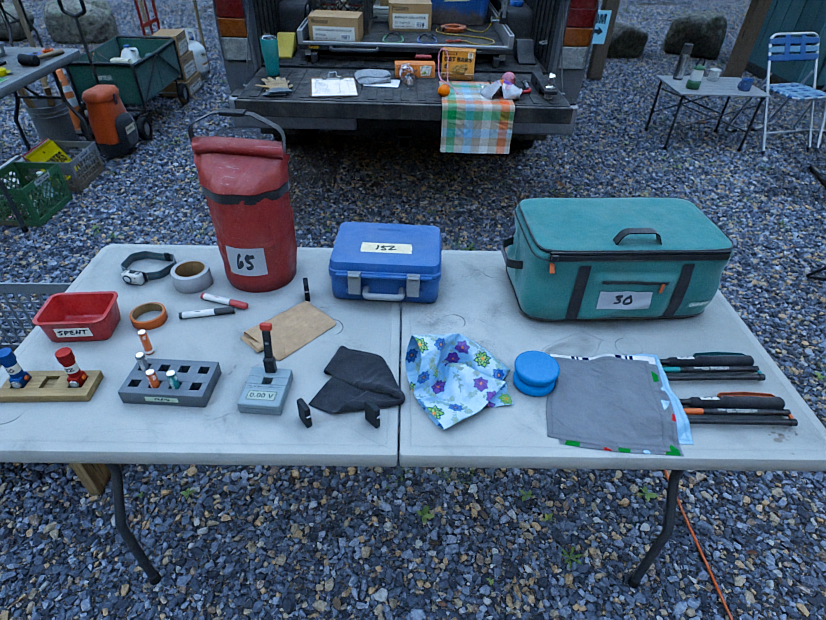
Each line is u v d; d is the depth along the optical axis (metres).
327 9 3.082
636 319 1.374
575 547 1.648
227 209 1.269
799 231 3.274
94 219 3.162
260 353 1.238
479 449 1.042
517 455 1.035
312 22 2.886
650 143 4.364
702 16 6.399
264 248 1.336
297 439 1.050
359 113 2.471
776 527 1.723
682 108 5.089
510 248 1.464
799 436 1.088
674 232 1.299
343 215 3.277
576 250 1.221
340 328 1.316
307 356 1.235
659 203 1.412
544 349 1.275
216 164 1.246
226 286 1.440
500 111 2.462
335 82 2.649
